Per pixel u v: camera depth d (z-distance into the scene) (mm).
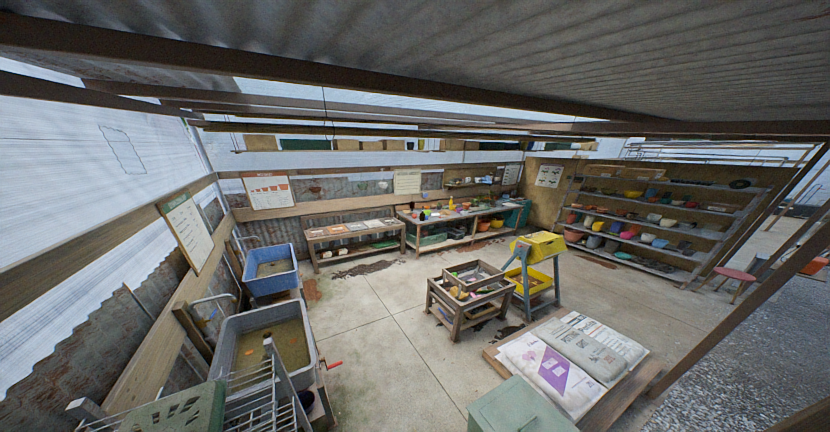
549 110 1014
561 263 3604
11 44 372
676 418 1550
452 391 1708
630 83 706
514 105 910
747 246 4277
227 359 1293
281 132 642
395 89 676
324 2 320
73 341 723
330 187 3353
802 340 2189
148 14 384
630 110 1268
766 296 1146
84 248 744
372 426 1491
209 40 489
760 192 2313
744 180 2394
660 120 1550
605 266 3520
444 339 2168
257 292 2230
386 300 2711
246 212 2902
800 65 486
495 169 4643
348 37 444
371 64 586
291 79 556
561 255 3873
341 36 446
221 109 1706
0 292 514
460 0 302
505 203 4541
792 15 304
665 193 3079
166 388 1080
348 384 1753
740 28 339
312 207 3263
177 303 1159
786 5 276
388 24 361
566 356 1745
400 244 3899
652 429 1488
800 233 2393
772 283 1122
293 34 440
